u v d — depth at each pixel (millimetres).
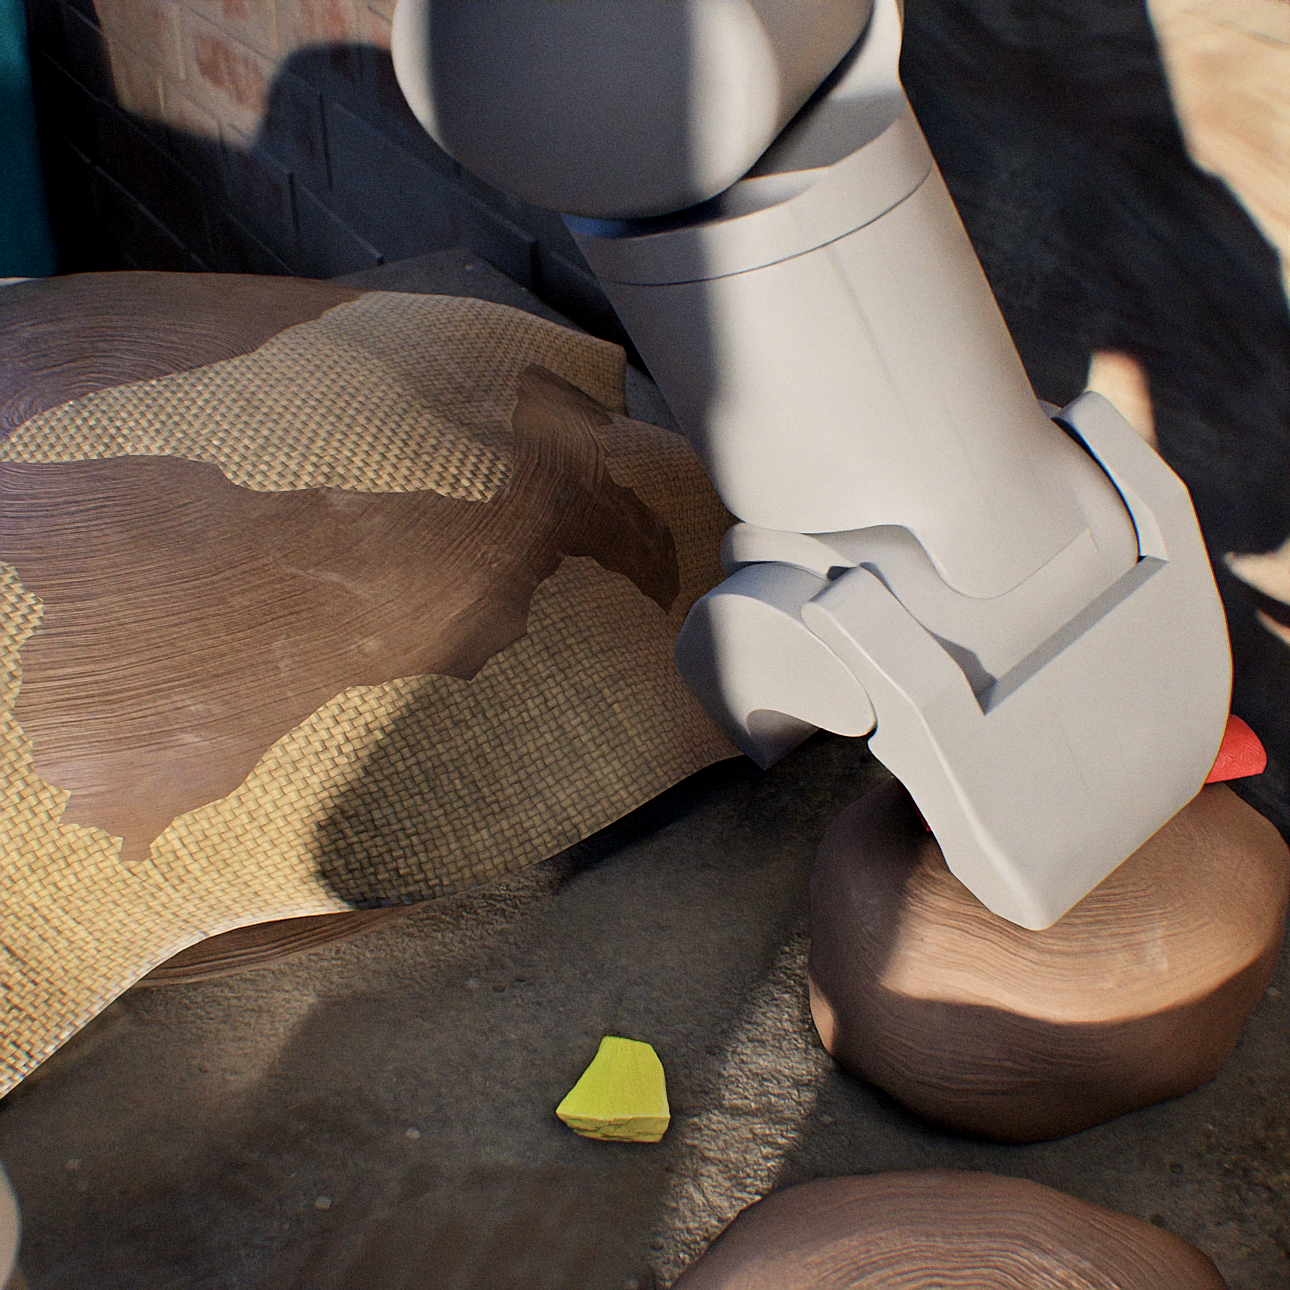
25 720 461
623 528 558
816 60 293
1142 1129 481
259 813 469
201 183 1319
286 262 1224
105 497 510
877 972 449
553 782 498
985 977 438
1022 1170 472
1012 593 359
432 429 546
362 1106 490
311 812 473
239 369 565
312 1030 511
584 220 324
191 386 556
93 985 485
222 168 1255
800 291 311
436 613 501
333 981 526
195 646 476
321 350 575
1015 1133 451
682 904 551
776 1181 471
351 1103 491
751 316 315
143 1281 441
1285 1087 491
